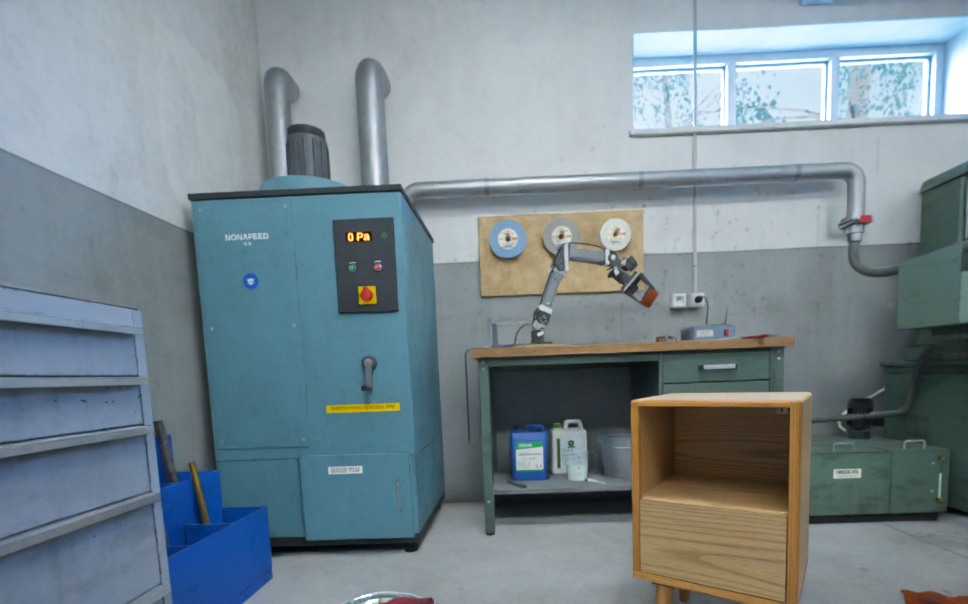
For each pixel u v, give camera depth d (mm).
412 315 1987
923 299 1989
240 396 1926
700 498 1207
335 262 1860
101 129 1533
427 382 2276
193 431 1920
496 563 1852
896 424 2518
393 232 1845
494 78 2537
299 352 1905
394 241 1849
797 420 1015
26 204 1286
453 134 2569
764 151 2547
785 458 1321
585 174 2459
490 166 2581
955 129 2518
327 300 1886
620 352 2053
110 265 1550
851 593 1505
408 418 1925
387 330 1893
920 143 2528
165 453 1673
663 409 1400
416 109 2560
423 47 2529
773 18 2483
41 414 787
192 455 1909
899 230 2572
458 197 2600
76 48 1454
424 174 2591
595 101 2539
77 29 1459
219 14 2198
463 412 2712
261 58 2550
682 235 2596
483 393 2110
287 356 1907
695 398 1193
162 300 1775
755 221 2582
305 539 1982
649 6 2489
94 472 882
